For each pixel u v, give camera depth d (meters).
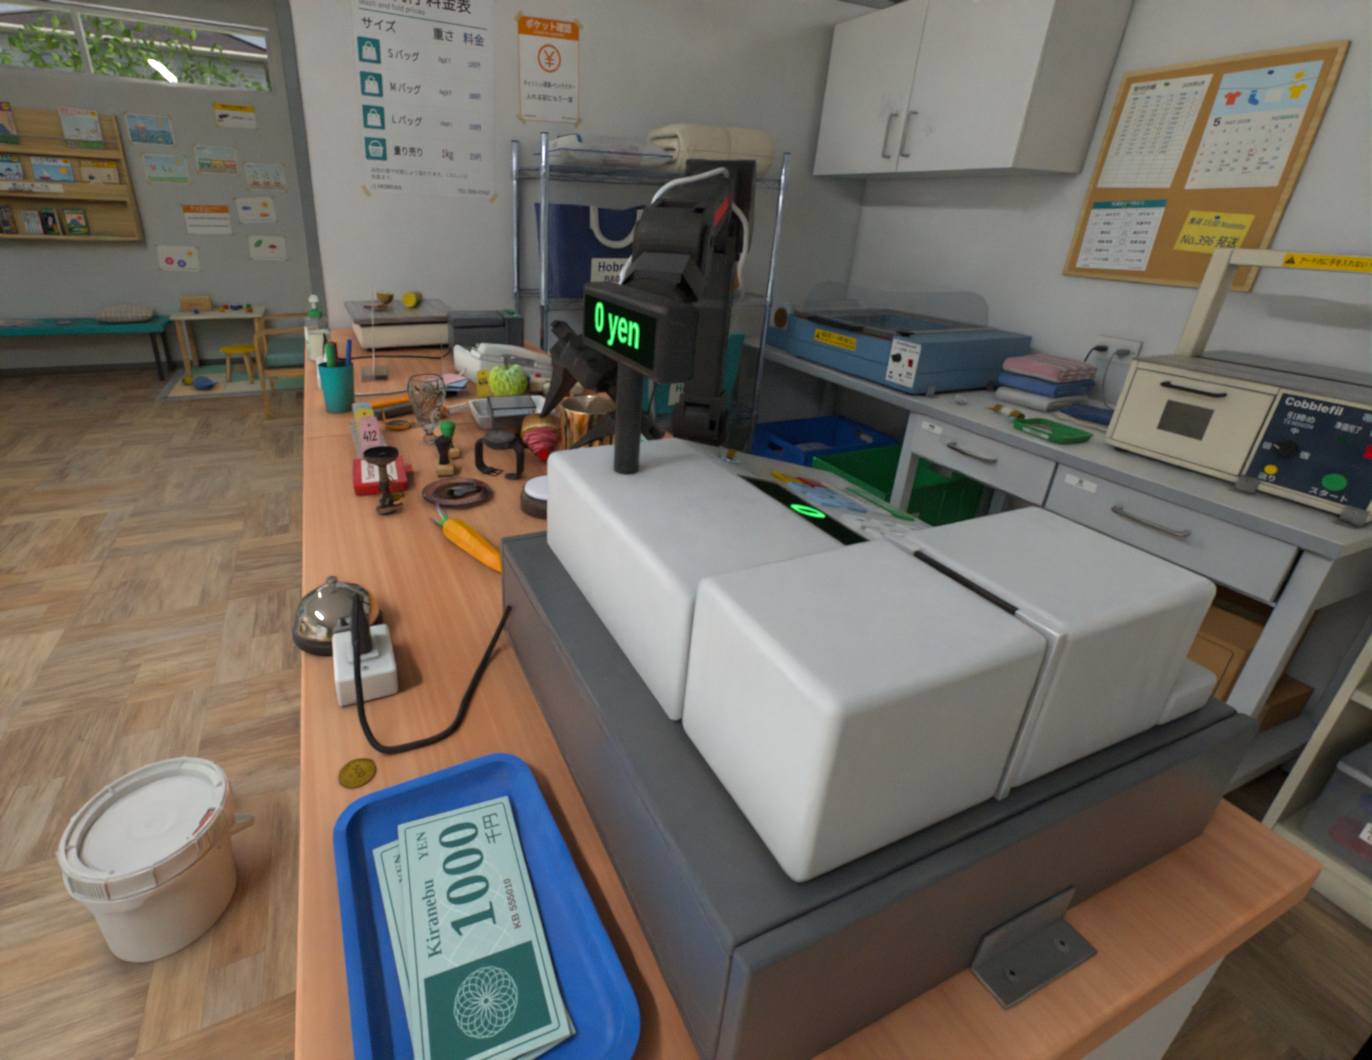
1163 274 1.805
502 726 0.533
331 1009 0.344
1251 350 1.672
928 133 2.088
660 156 2.016
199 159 4.673
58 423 3.800
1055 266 2.081
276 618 2.118
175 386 4.571
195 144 4.632
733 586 0.345
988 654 0.301
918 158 2.133
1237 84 1.624
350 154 1.970
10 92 4.180
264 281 5.114
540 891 0.402
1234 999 1.178
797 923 0.291
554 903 0.396
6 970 1.153
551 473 0.574
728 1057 0.297
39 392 4.361
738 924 0.290
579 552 0.529
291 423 3.938
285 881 1.309
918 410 1.905
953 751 0.314
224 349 4.587
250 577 2.339
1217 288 1.463
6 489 2.953
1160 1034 0.505
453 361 1.737
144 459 3.333
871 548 0.390
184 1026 1.083
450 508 0.907
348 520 0.862
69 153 4.334
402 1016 0.339
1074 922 0.401
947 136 2.028
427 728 0.528
